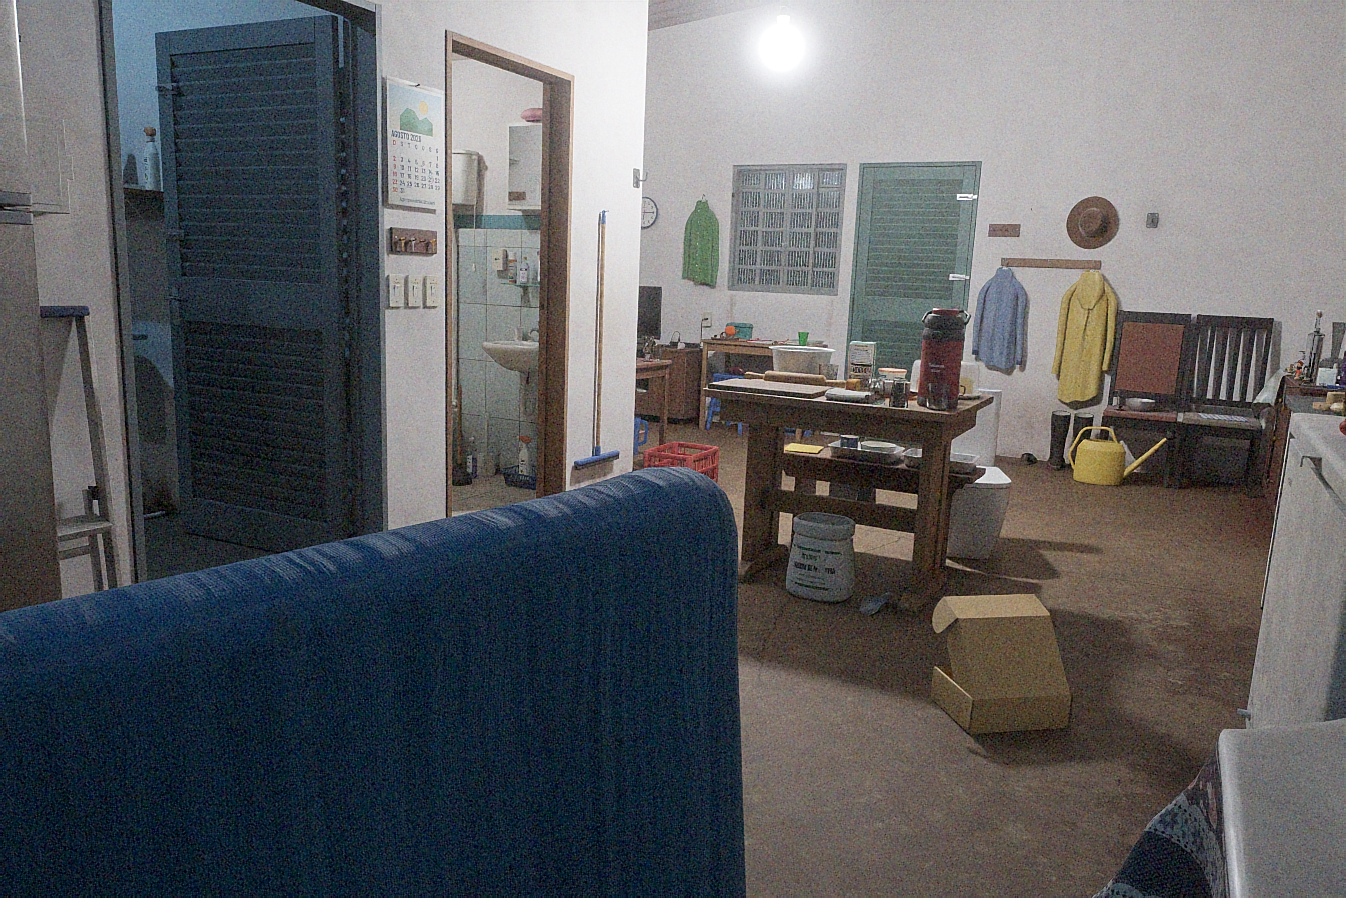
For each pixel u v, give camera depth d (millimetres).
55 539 1881
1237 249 6183
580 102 4542
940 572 3885
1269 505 5272
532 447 5563
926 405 3389
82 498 2681
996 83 6717
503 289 5500
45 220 2507
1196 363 6384
